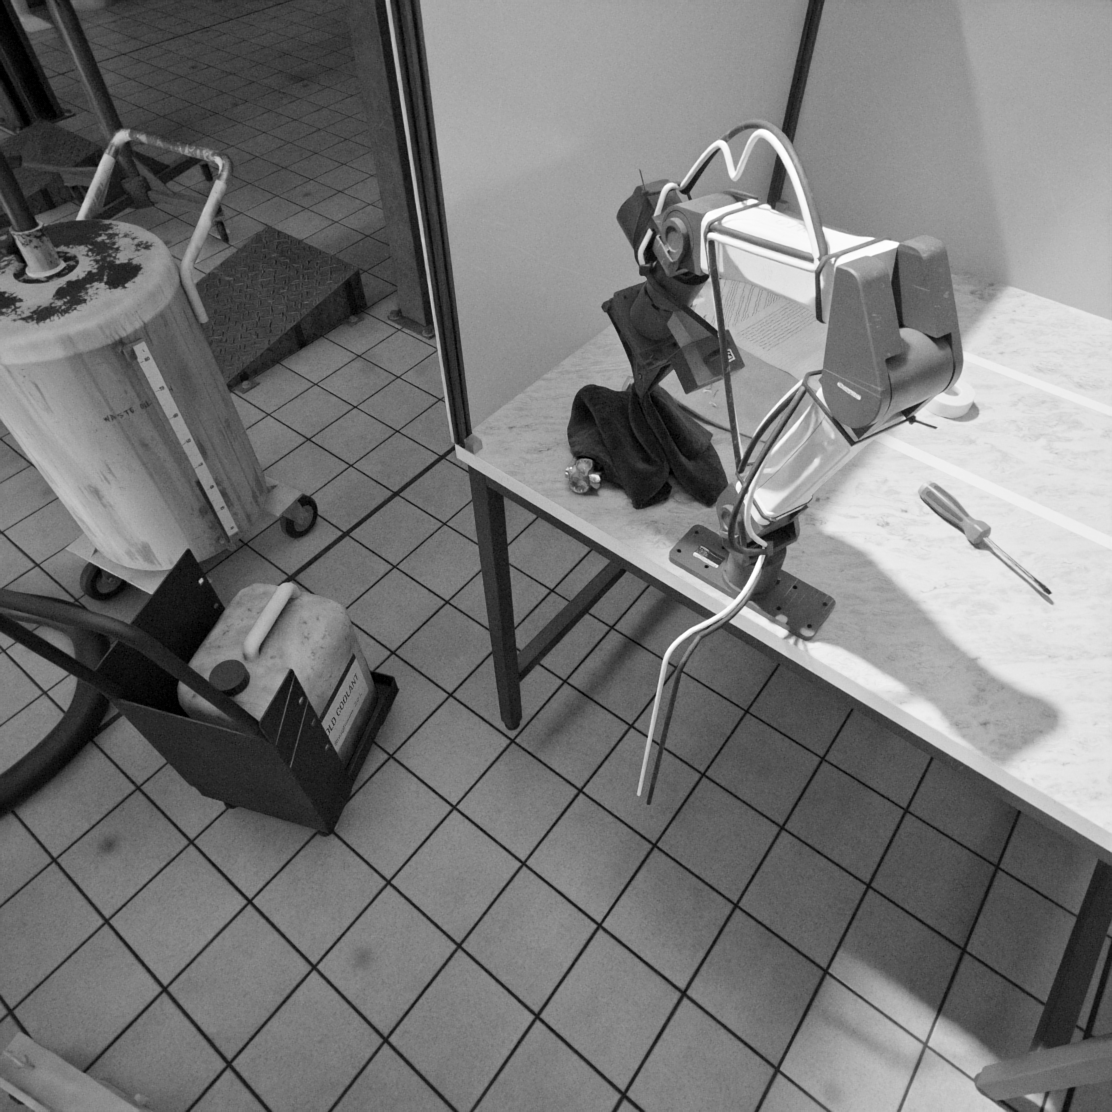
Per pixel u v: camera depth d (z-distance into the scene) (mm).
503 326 1053
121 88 4211
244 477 1815
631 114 1043
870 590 930
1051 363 1211
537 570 2070
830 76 1330
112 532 1696
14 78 3731
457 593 2024
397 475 2301
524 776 1702
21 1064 1260
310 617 1449
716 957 1471
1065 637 886
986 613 908
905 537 983
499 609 1385
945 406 1116
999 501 1023
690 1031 1394
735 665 1880
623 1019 1406
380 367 2636
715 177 1312
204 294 2776
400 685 1848
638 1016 1409
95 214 3011
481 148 859
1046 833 1618
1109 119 1127
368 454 2360
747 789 1681
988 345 1242
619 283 1237
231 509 1797
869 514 1009
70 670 1150
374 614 1980
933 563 956
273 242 2882
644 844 1607
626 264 1225
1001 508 1015
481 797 1672
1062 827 797
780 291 659
